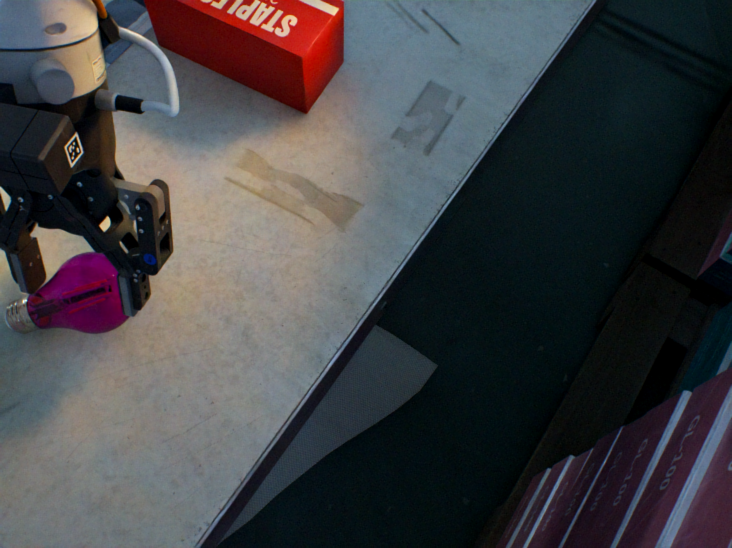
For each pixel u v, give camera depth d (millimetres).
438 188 572
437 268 1345
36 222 436
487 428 1217
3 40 332
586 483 750
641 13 1650
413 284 1329
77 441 474
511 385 1252
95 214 421
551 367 1269
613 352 1147
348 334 515
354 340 529
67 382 491
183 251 538
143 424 481
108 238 429
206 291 525
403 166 579
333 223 554
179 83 607
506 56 634
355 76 618
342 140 588
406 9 654
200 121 591
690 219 1262
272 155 579
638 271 1213
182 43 601
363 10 651
